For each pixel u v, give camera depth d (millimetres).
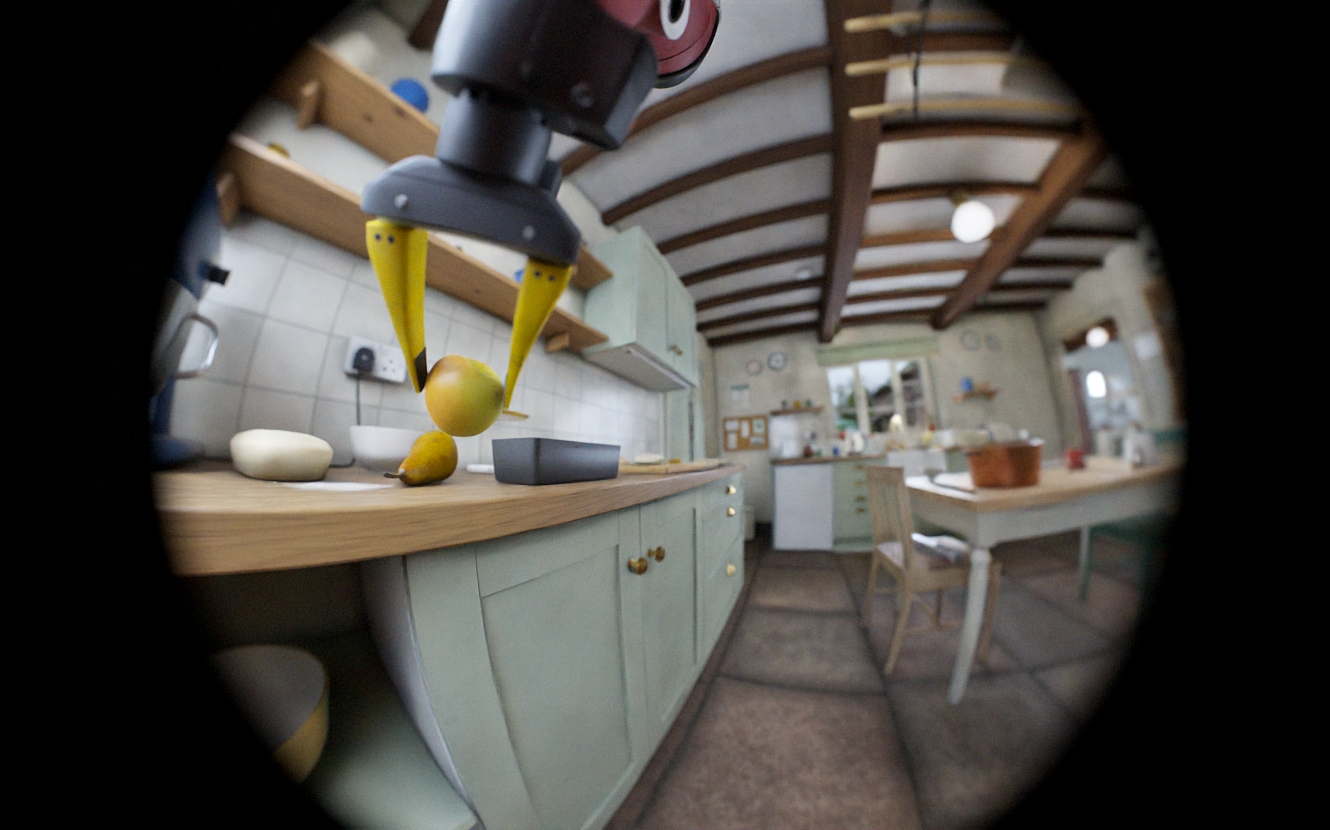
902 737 382
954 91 415
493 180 90
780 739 509
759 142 932
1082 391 1847
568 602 327
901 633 671
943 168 780
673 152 1016
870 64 311
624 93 75
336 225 289
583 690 309
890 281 1854
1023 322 1686
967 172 735
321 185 201
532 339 163
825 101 671
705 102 721
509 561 253
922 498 922
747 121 832
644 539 517
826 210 1216
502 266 815
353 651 261
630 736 370
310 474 158
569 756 243
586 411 1204
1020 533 439
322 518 93
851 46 366
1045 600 573
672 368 1402
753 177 1140
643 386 1727
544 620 284
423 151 409
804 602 1356
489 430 763
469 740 144
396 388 509
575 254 131
